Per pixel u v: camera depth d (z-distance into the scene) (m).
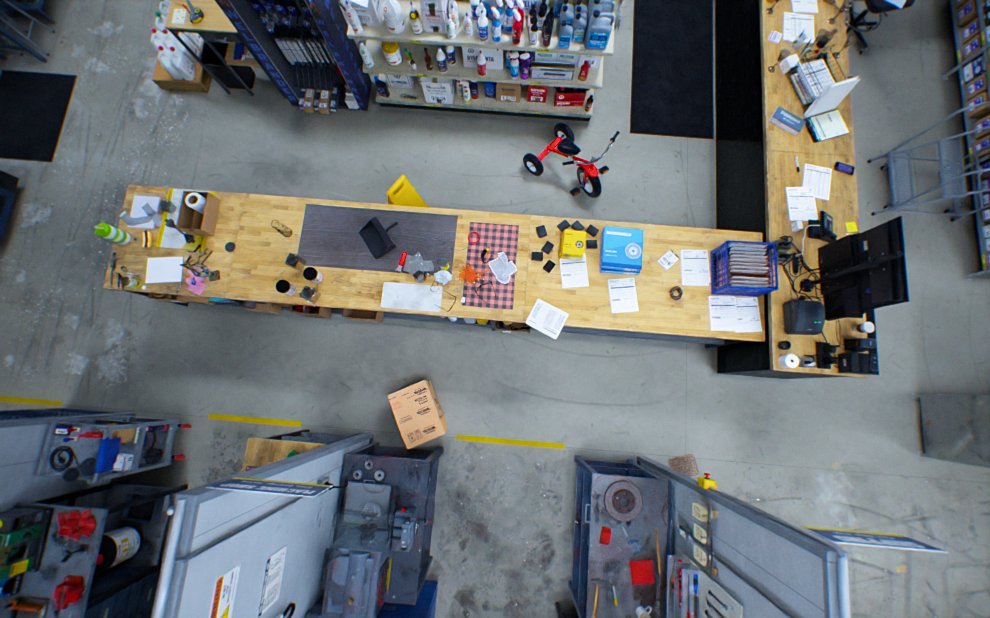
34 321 4.267
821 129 3.568
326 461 2.995
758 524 2.110
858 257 2.953
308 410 4.110
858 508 3.947
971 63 4.452
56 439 3.275
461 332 4.241
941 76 4.733
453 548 3.893
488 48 3.830
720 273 3.445
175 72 4.477
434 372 4.172
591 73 4.065
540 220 3.601
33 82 4.730
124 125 4.645
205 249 3.561
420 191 4.504
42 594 3.013
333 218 3.606
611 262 3.399
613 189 4.505
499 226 3.591
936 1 4.903
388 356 4.200
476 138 4.610
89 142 4.610
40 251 4.395
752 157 3.841
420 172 4.542
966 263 4.356
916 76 4.734
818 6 3.782
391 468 3.272
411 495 3.237
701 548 2.663
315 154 4.581
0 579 2.824
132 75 4.752
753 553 2.136
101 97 4.705
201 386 4.152
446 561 3.874
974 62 4.423
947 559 3.870
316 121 4.649
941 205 4.467
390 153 4.581
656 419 4.090
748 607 2.142
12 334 4.245
